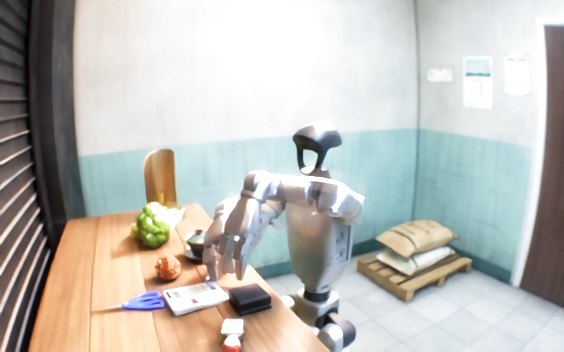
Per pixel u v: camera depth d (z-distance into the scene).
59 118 1.411
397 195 3.201
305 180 0.775
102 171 2.066
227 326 0.689
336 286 2.599
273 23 2.370
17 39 0.972
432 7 2.718
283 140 2.583
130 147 2.124
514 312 1.956
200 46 2.188
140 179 2.189
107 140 2.048
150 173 1.443
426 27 2.840
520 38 2.003
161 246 1.155
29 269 0.975
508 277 2.326
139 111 2.105
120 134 2.079
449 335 1.871
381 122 2.954
